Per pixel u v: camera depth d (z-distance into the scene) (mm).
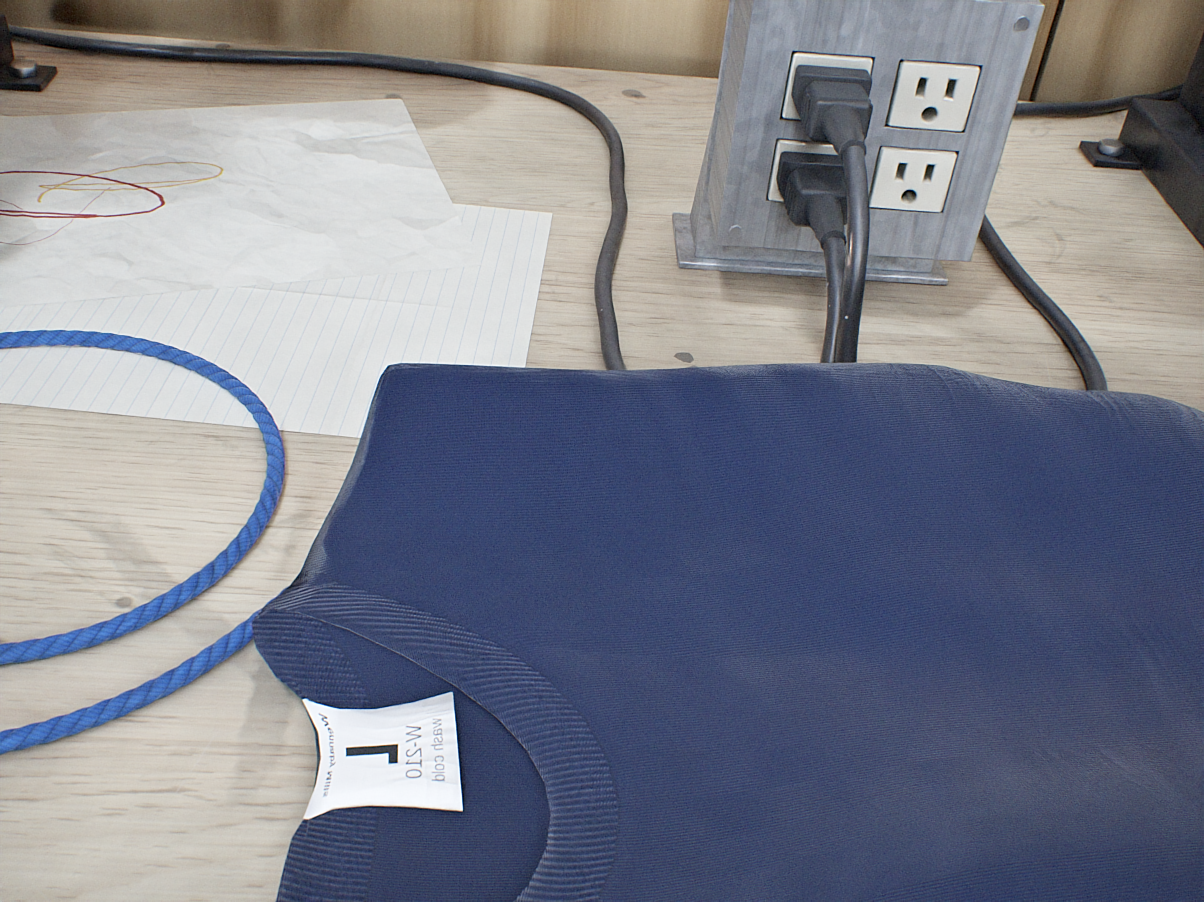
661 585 415
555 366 567
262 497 471
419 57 843
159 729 391
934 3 518
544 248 650
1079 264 685
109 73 782
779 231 581
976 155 559
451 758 371
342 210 664
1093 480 420
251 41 861
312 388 538
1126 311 648
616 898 336
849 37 527
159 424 511
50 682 403
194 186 671
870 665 387
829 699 380
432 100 789
